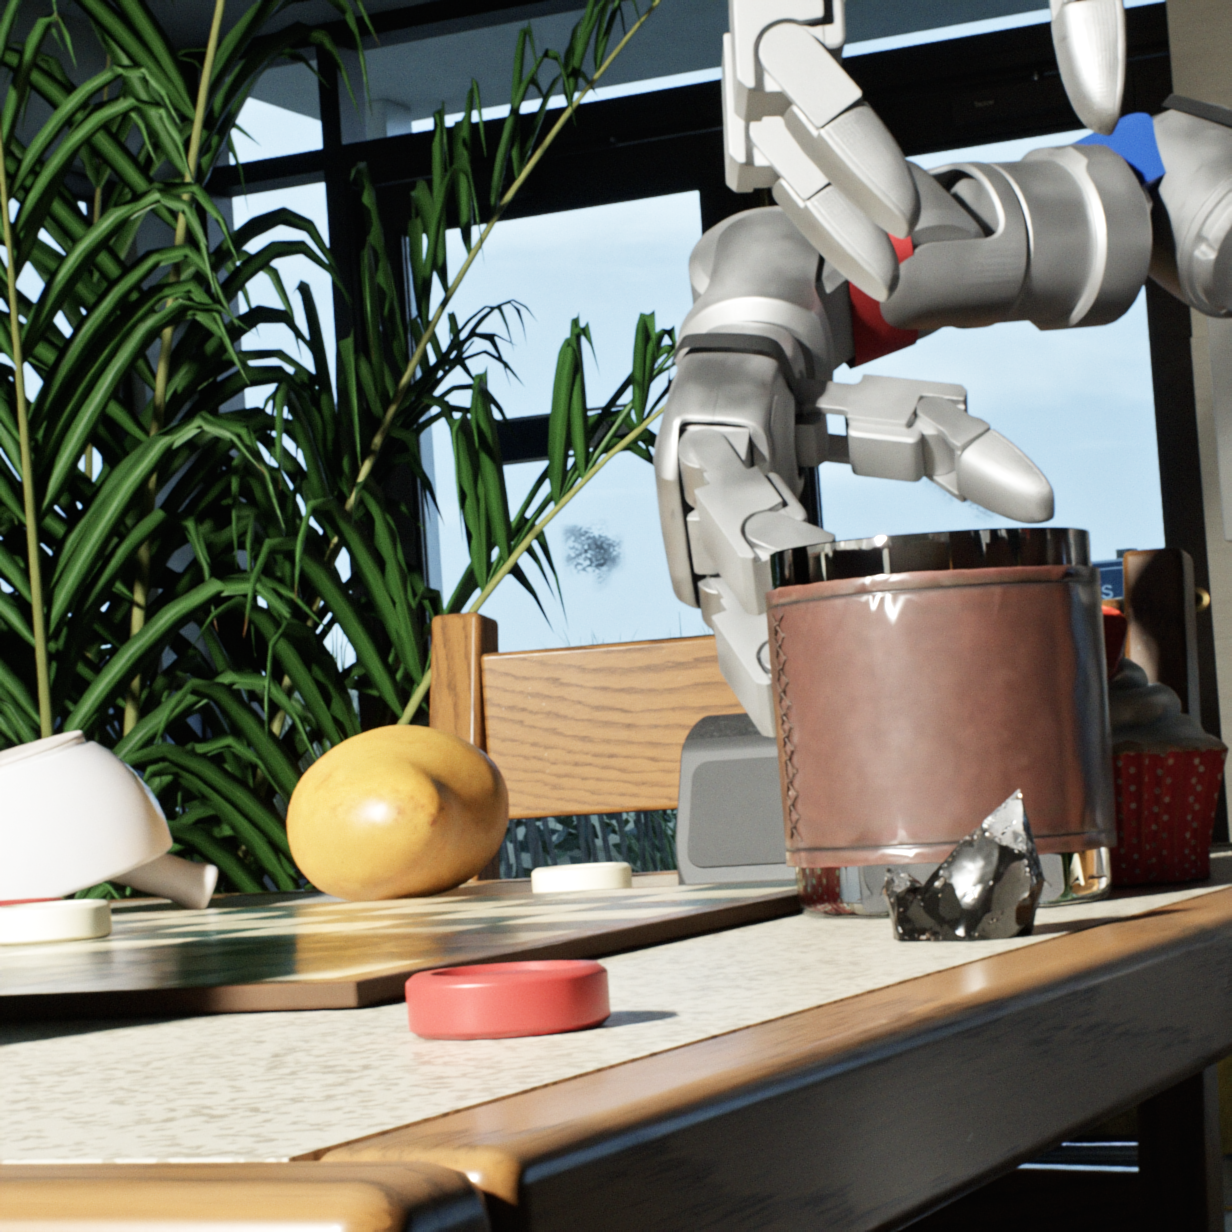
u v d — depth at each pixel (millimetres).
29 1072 461
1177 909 676
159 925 841
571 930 667
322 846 982
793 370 964
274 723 1779
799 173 769
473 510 1609
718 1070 389
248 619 1584
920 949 607
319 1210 300
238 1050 476
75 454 1544
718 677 1438
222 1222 304
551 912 761
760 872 963
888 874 643
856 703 727
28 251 1452
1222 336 3554
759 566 885
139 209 1480
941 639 720
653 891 848
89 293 1662
